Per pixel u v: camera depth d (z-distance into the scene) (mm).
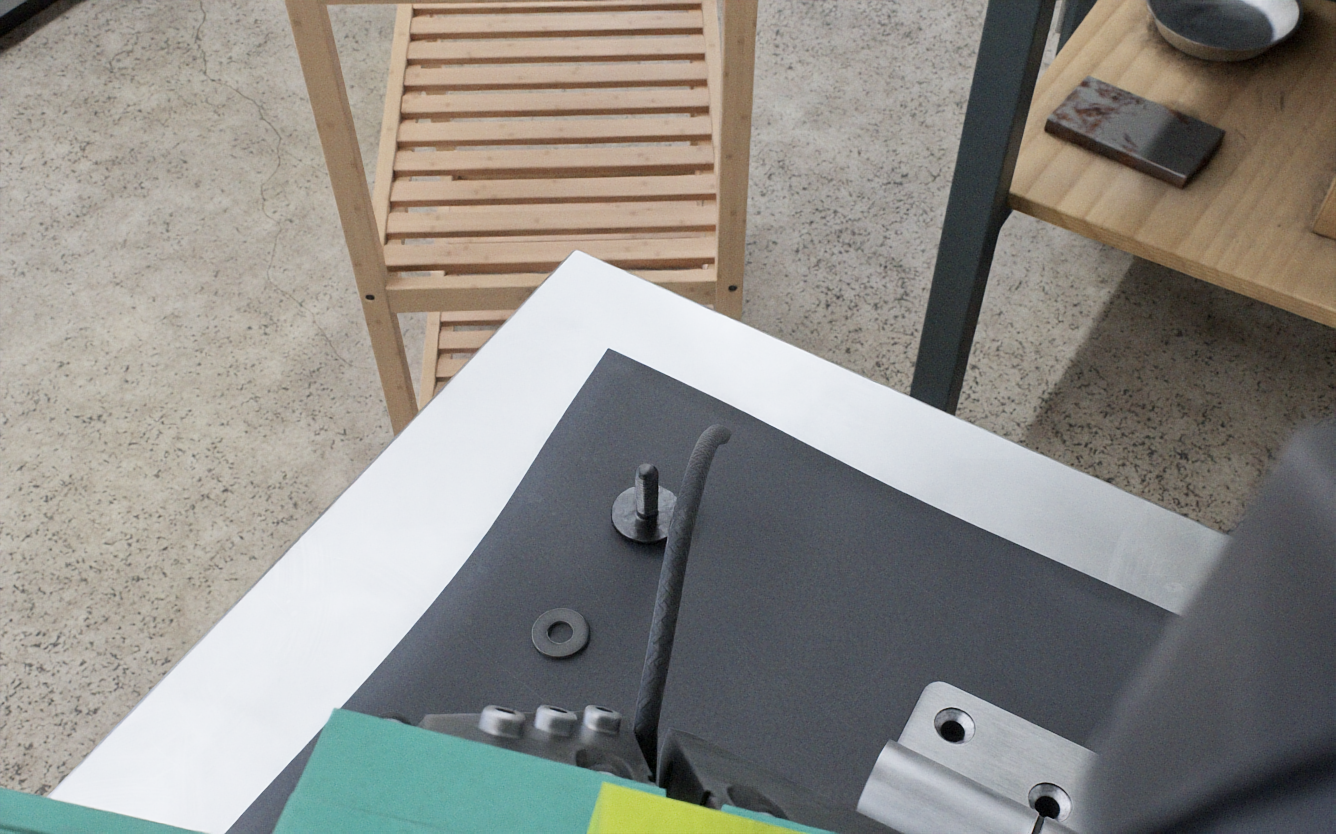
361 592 364
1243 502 1451
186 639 1350
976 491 385
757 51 1922
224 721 342
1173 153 1218
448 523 378
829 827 190
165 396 1538
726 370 412
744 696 343
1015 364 1568
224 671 350
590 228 1194
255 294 1635
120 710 1304
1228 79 1302
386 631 357
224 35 1938
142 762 335
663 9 1396
